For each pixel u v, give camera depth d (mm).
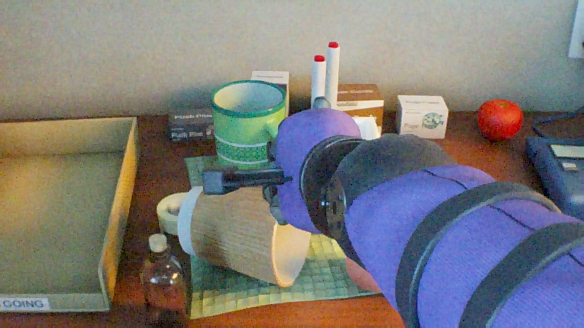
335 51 770
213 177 434
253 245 590
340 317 603
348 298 625
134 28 879
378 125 881
